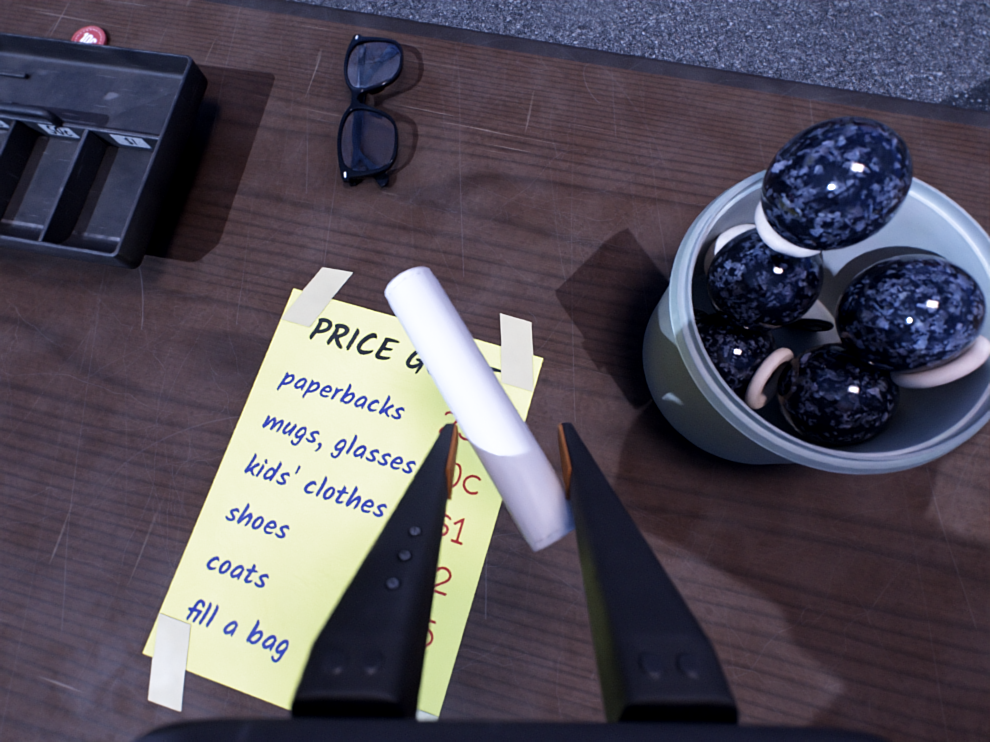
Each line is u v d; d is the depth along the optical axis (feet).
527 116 1.383
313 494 1.177
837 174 0.717
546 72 1.413
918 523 1.097
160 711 1.089
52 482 1.217
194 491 1.194
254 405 1.234
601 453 1.166
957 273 0.776
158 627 1.126
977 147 1.293
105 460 1.222
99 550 1.174
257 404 1.234
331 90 1.436
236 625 1.120
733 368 1.006
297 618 1.116
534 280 1.272
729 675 1.049
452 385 0.579
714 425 0.951
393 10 4.534
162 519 1.183
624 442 1.169
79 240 1.228
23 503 1.208
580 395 1.199
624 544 0.410
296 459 1.198
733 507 1.124
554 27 4.401
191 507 1.186
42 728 1.093
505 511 1.147
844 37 4.226
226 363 1.263
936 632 1.047
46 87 1.347
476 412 0.567
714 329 1.033
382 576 0.383
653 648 0.321
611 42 4.335
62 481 1.216
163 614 1.133
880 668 1.037
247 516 1.173
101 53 1.308
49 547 1.181
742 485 1.133
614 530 0.426
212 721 0.277
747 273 0.902
